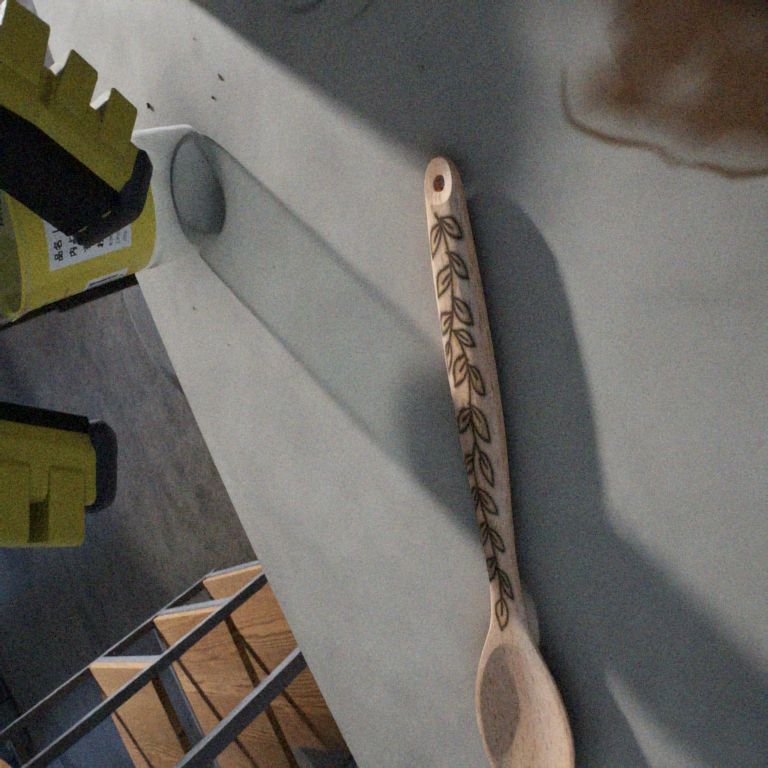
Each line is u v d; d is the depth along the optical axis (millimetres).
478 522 299
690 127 209
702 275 220
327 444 369
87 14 409
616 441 259
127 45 389
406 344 313
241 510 446
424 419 319
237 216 365
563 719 300
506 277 270
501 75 246
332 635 420
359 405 345
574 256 249
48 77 106
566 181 242
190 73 358
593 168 234
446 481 321
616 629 282
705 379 229
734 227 209
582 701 306
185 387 449
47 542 97
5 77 98
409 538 349
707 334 224
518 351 276
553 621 303
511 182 256
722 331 221
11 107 100
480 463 286
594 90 225
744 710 252
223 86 343
